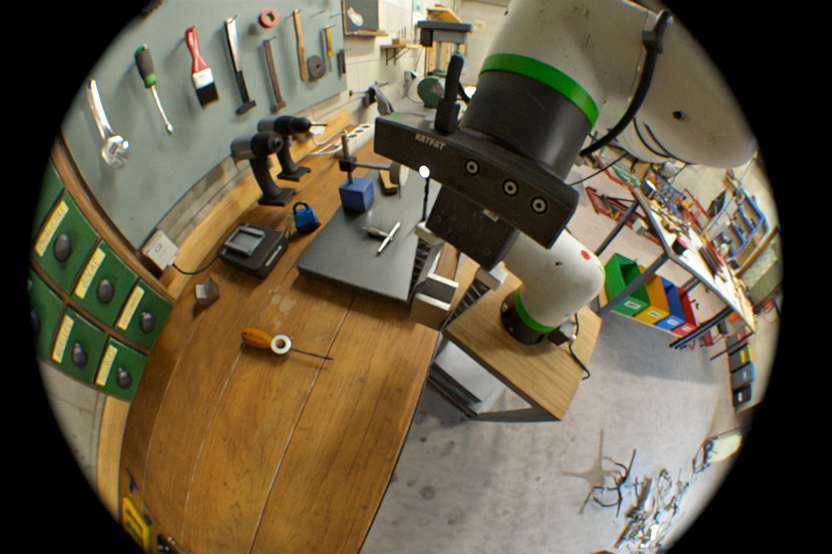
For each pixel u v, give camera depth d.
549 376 0.437
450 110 0.095
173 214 0.342
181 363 0.305
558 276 0.329
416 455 0.921
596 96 0.083
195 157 0.330
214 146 0.369
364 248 0.418
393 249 0.417
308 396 0.309
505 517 0.673
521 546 0.527
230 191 0.493
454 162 0.102
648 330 1.222
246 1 0.160
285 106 0.509
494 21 1.858
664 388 0.906
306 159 0.717
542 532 0.559
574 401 1.017
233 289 0.410
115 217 0.176
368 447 0.268
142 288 0.194
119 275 0.147
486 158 0.090
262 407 0.287
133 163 0.179
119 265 0.146
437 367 0.990
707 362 0.864
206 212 0.442
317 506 0.206
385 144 0.125
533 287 0.382
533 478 0.791
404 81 1.314
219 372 0.310
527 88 0.095
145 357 0.199
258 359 0.333
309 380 0.321
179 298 0.390
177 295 0.389
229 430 0.254
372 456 0.261
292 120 0.403
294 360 0.338
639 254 1.728
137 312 0.186
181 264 0.388
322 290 0.414
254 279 0.426
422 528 0.675
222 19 0.155
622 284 1.047
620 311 1.124
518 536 0.578
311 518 0.191
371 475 0.244
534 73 0.087
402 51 1.074
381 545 0.604
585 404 0.994
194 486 0.168
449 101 0.093
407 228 0.448
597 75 0.071
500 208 0.099
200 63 0.185
